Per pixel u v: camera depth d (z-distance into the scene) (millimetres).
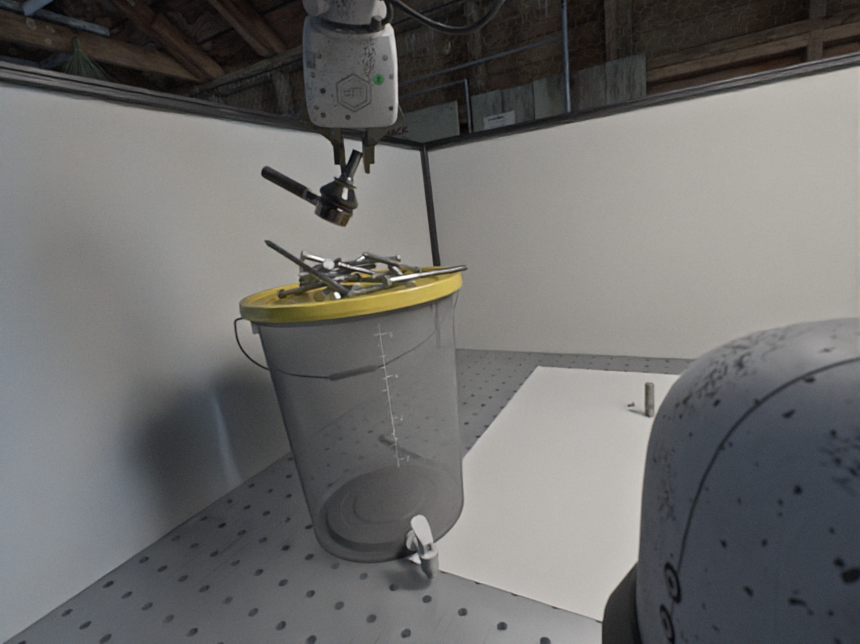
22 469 572
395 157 1319
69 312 615
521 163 1320
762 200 1075
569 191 1276
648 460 124
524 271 1399
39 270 585
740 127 1060
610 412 980
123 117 673
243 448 863
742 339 104
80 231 625
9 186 559
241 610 566
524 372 1282
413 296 531
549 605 524
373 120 506
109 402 659
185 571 645
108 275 656
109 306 658
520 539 633
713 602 87
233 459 844
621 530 628
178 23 2481
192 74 2669
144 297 701
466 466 833
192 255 770
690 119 1101
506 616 516
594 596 528
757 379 87
